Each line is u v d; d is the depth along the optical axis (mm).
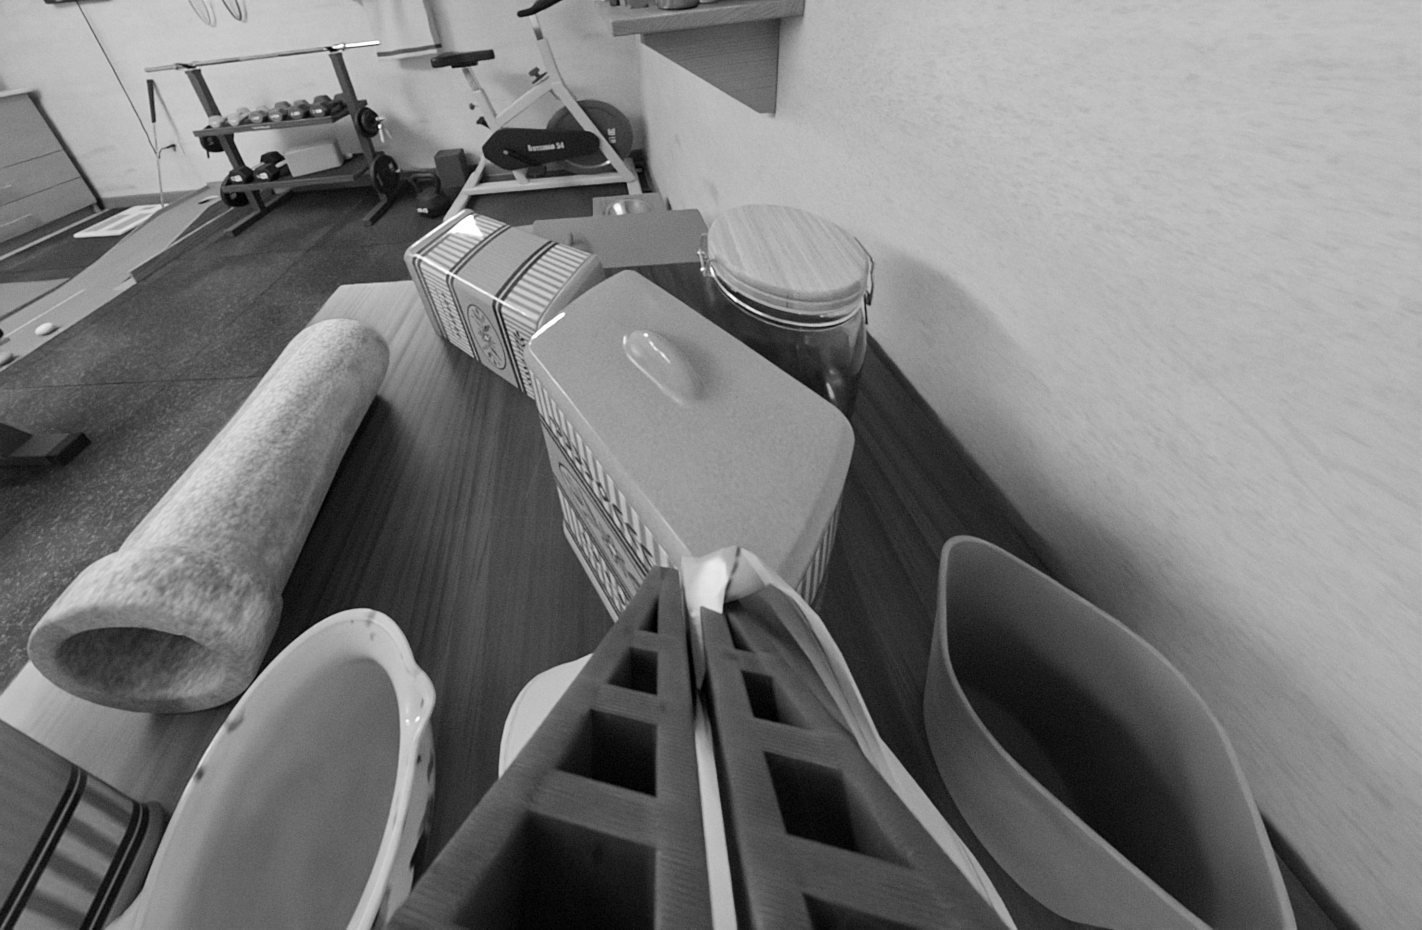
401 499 269
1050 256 203
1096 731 143
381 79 2083
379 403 338
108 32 2049
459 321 343
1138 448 176
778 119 493
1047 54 194
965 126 242
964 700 124
